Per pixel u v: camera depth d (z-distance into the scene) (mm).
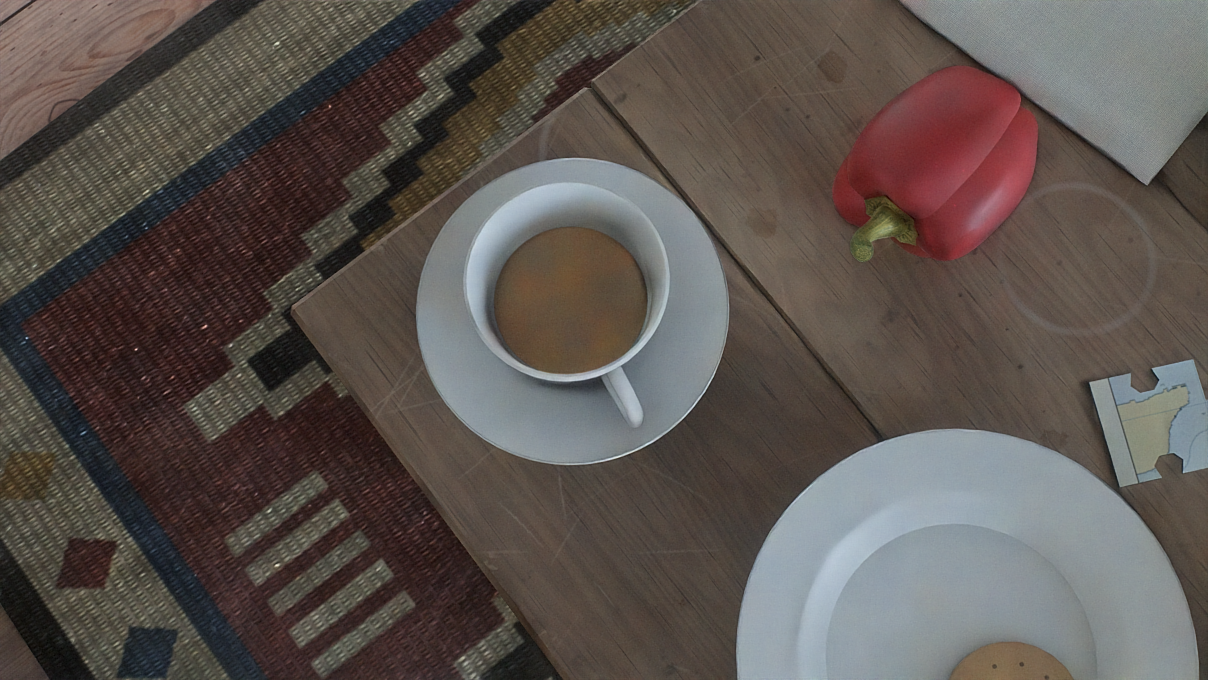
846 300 804
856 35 837
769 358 799
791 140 825
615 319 774
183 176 1314
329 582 1233
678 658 767
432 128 1315
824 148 823
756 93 831
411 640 1221
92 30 1353
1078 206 811
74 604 1237
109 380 1276
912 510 766
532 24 1333
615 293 777
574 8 1335
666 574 776
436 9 1339
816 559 759
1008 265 806
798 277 808
